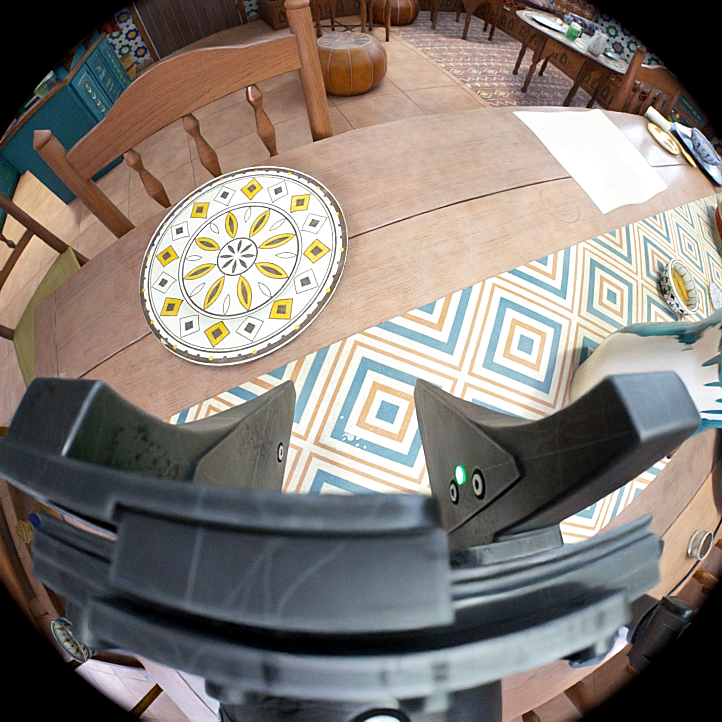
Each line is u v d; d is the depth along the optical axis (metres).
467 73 1.410
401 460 0.271
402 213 0.324
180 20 1.377
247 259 0.307
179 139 1.324
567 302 0.299
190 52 0.220
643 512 0.248
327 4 1.509
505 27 1.609
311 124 0.420
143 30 1.250
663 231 0.325
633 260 0.312
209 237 0.315
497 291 0.302
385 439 0.276
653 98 0.996
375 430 0.277
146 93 0.237
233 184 0.319
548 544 0.060
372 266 0.311
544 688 0.198
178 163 1.275
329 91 1.304
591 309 0.297
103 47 0.875
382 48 1.121
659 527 0.240
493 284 0.304
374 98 1.336
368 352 0.292
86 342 0.303
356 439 0.276
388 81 1.379
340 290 0.307
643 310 0.297
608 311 0.297
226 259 0.308
